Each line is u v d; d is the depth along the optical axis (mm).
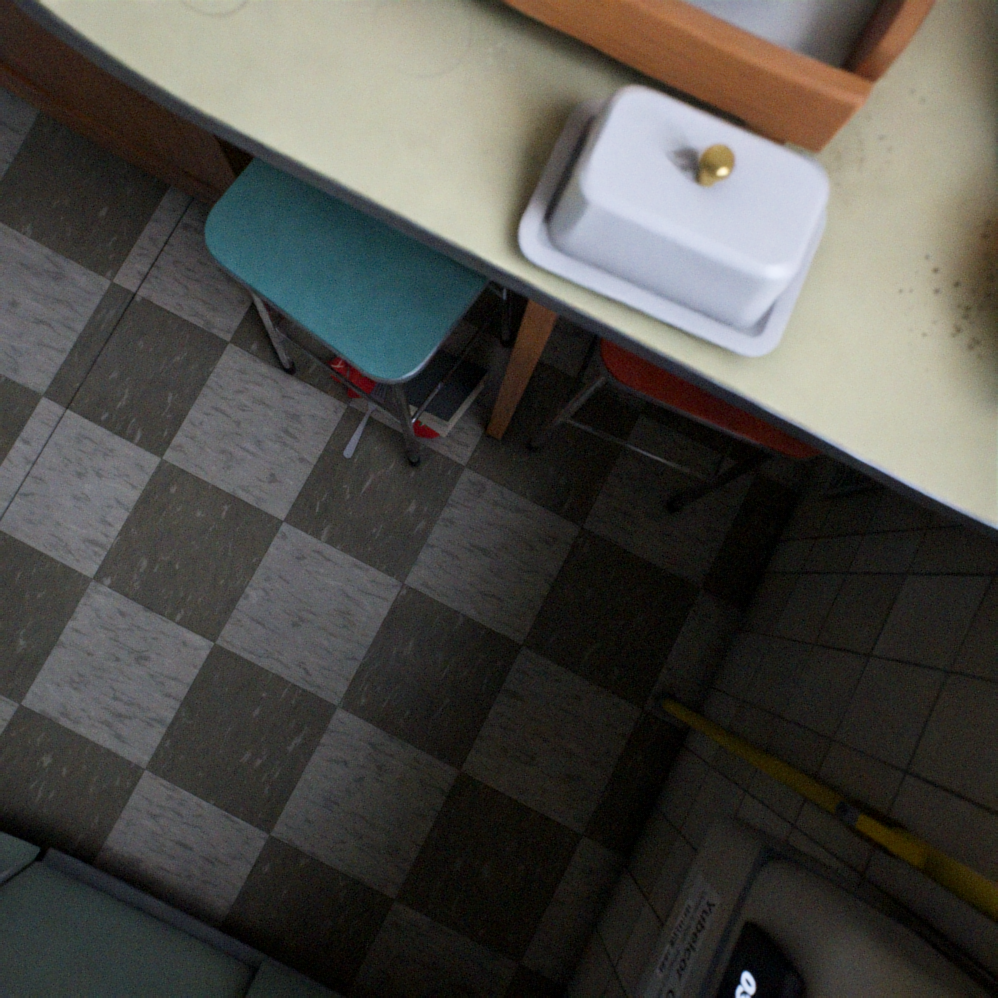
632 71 407
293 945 1060
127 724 1077
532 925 1080
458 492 1134
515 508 1136
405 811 1086
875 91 412
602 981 979
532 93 403
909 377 399
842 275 402
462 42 404
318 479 1125
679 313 382
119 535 1102
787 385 396
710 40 350
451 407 1049
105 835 1061
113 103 885
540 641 1119
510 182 398
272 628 1101
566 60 406
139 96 825
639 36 364
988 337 403
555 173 385
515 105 402
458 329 1158
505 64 404
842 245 404
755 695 975
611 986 951
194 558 1104
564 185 388
